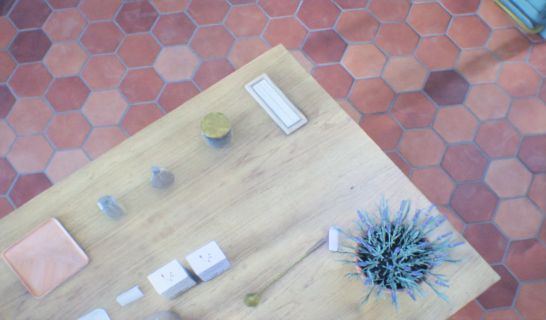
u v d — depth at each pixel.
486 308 2.217
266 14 2.597
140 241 1.517
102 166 1.577
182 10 2.607
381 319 1.453
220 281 1.485
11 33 2.585
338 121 1.607
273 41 2.556
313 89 1.635
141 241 1.517
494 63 2.514
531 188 2.351
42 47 2.563
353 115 2.451
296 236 1.516
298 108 1.619
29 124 2.457
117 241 1.518
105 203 1.434
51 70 2.529
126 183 1.563
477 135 2.419
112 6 2.617
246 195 1.549
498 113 2.447
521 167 2.378
